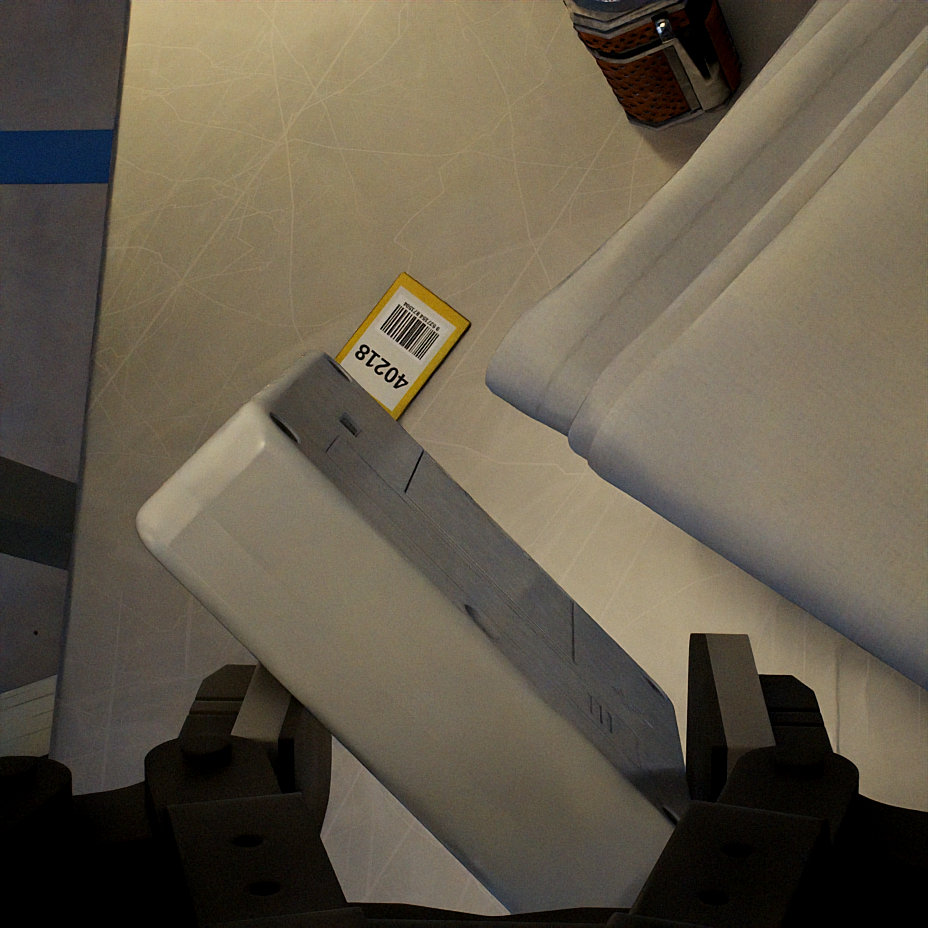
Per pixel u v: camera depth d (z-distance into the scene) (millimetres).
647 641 484
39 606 1490
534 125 519
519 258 512
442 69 528
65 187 1561
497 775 230
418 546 240
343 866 488
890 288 378
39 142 1573
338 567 229
